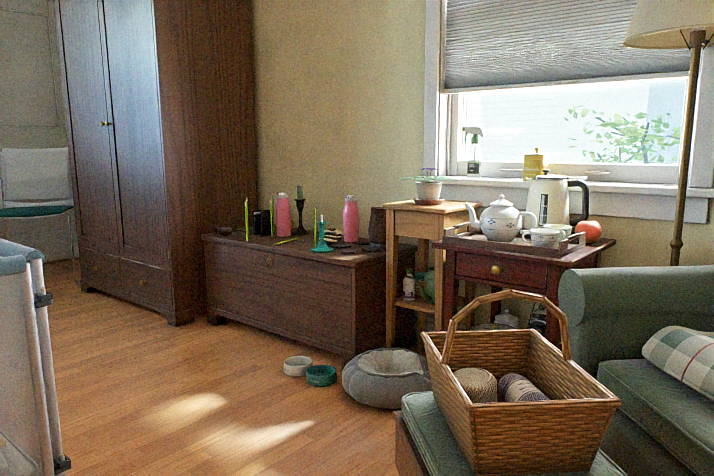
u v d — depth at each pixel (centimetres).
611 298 136.1
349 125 270.5
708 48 170.0
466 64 227.7
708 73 171.0
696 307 138.3
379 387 192.6
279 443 175.9
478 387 112.5
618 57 190.5
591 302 135.8
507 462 94.7
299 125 292.9
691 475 104.6
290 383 219.1
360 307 223.7
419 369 209.9
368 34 255.1
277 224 272.2
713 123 172.0
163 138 269.4
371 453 169.8
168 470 162.0
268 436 180.1
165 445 175.3
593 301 135.8
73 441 178.1
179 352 252.2
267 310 258.0
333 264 224.7
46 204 397.5
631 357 140.2
